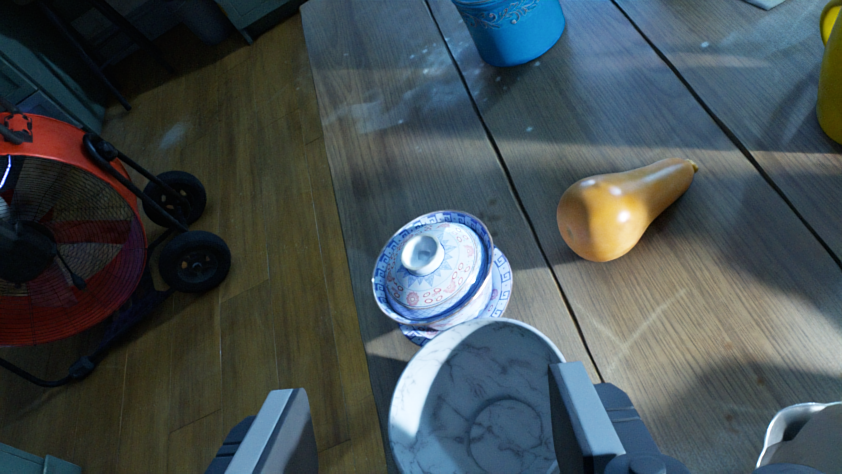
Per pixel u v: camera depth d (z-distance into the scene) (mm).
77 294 2056
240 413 1649
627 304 483
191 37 3069
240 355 1762
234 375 1731
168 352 1899
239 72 2659
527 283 532
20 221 1707
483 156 635
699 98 560
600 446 101
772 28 565
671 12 631
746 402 410
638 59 615
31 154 1566
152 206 1813
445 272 472
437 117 697
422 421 466
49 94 2710
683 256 484
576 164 578
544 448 439
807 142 490
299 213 1985
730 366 426
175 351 1887
